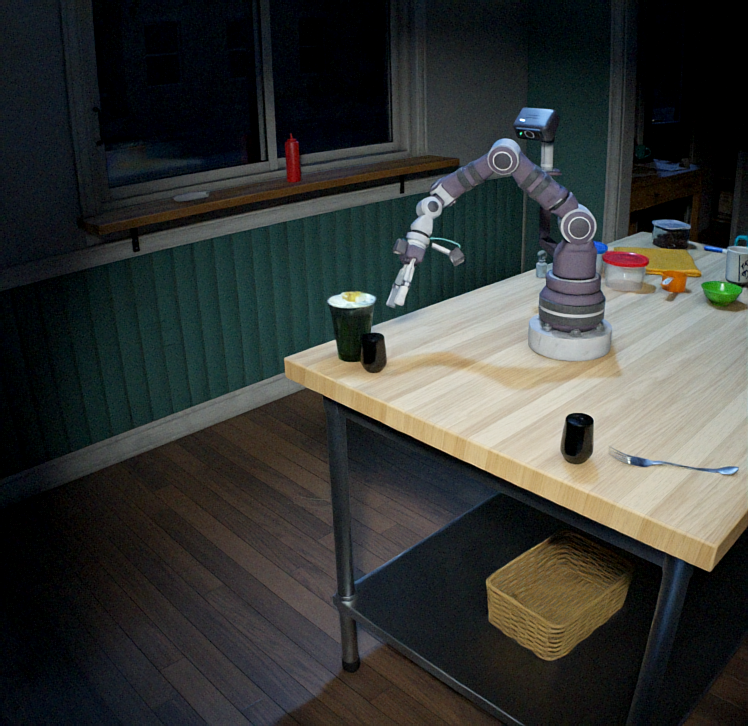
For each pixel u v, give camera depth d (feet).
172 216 8.097
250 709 5.514
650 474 3.413
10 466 8.086
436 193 4.697
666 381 4.360
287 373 4.867
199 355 9.595
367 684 5.765
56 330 8.100
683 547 2.996
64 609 6.551
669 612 3.343
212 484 8.630
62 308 8.084
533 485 3.549
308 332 10.827
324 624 6.440
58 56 7.243
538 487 3.528
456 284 12.902
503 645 5.055
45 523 7.853
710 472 3.396
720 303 5.573
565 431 3.477
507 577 5.331
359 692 5.685
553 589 5.561
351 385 4.429
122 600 6.708
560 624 4.690
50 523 7.856
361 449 9.336
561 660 4.881
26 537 7.597
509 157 4.401
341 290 11.052
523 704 4.535
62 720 5.300
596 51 11.685
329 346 5.006
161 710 5.472
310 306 10.712
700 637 4.961
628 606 5.344
